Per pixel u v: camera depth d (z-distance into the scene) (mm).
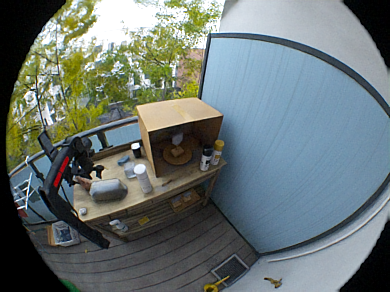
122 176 695
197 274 783
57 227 453
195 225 1260
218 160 898
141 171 545
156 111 689
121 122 766
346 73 192
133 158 833
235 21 626
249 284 515
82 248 544
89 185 522
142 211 1056
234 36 579
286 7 284
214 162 899
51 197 116
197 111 759
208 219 1343
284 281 297
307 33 308
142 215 1023
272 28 461
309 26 267
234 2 515
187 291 592
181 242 1068
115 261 653
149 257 843
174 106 773
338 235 253
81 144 317
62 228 528
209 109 812
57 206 130
